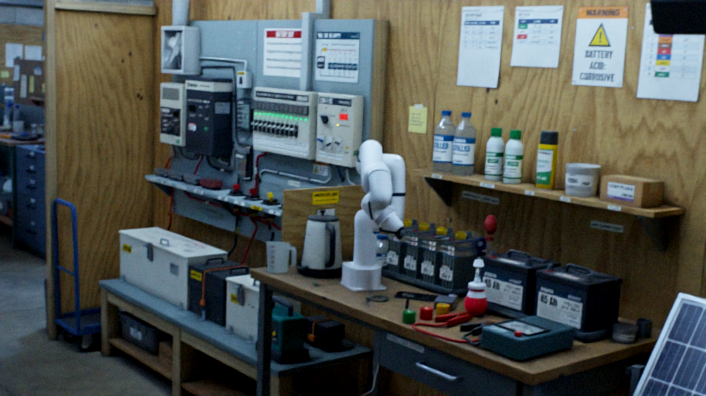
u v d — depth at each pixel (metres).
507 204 3.419
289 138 4.215
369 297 3.161
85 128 5.299
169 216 5.494
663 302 2.939
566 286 2.823
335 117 3.940
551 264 2.908
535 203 3.316
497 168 3.308
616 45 3.003
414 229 3.390
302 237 3.644
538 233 3.315
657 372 2.610
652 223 2.849
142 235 4.999
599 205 2.898
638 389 2.617
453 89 3.593
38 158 7.138
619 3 2.985
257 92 4.393
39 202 7.189
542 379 2.495
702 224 2.814
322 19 4.138
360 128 3.885
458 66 3.563
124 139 5.462
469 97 3.530
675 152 2.868
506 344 2.581
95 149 5.357
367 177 3.100
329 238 3.427
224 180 4.802
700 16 1.918
